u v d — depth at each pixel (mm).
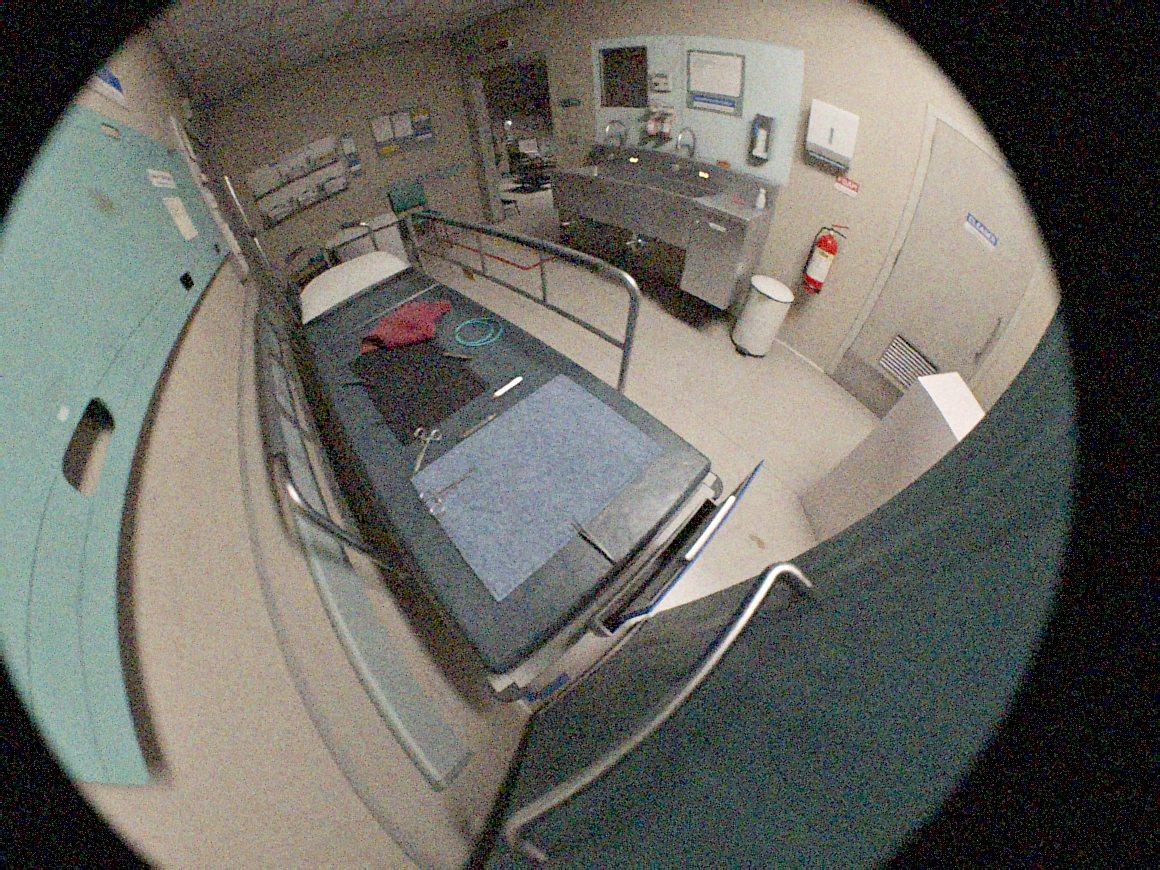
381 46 1460
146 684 80
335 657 355
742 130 1091
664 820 104
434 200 3281
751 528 1203
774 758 91
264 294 940
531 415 756
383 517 745
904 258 745
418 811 203
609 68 1305
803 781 57
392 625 630
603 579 531
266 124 1472
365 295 1294
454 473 687
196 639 161
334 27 785
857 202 823
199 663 146
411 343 978
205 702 122
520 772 384
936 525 88
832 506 994
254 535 368
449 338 984
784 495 1256
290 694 225
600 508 604
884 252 852
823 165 851
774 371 1726
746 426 1514
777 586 298
